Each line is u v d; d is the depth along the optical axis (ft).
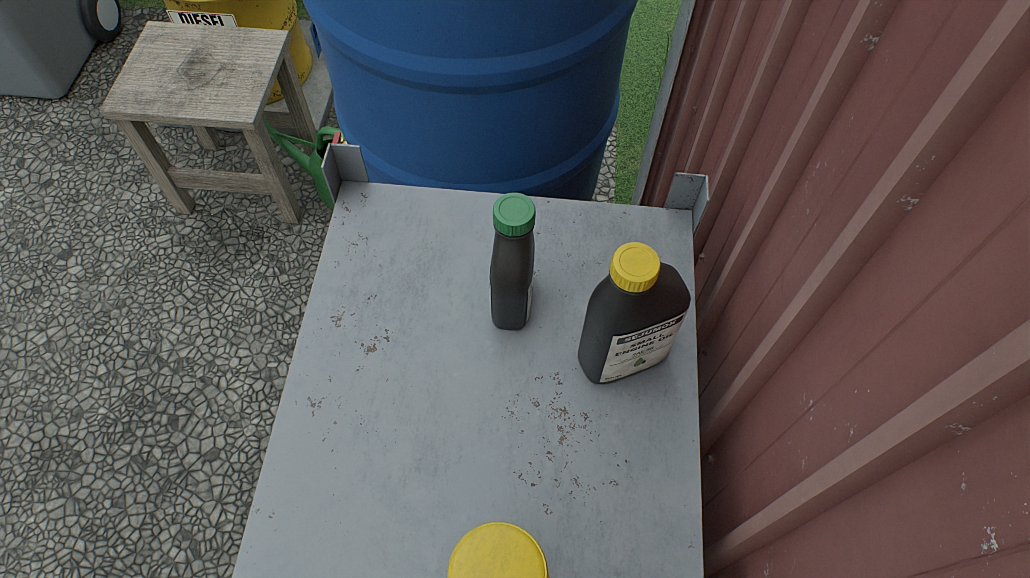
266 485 2.108
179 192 6.737
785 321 1.846
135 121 5.911
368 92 3.738
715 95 2.960
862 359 1.499
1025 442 0.972
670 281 1.916
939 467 1.177
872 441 1.312
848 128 1.681
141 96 5.753
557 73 3.530
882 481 1.366
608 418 2.233
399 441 2.184
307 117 6.926
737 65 2.799
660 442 2.196
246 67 5.936
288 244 6.854
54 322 6.392
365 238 2.560
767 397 2.099
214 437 5.884
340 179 2.686
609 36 3.588
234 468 5.762
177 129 7.576
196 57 5.990
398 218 2.607
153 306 6.499
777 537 1.896
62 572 5.316
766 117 2.352
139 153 6.210
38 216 6.978
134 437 5.858
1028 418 0.971
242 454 5.824
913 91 1.382
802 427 1.804
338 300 2.430
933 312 1.242
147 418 5.939
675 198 2.604
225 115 5.659
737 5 2.898
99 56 8.125
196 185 6.624
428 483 2.120
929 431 1.149
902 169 1.291
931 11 1.335
